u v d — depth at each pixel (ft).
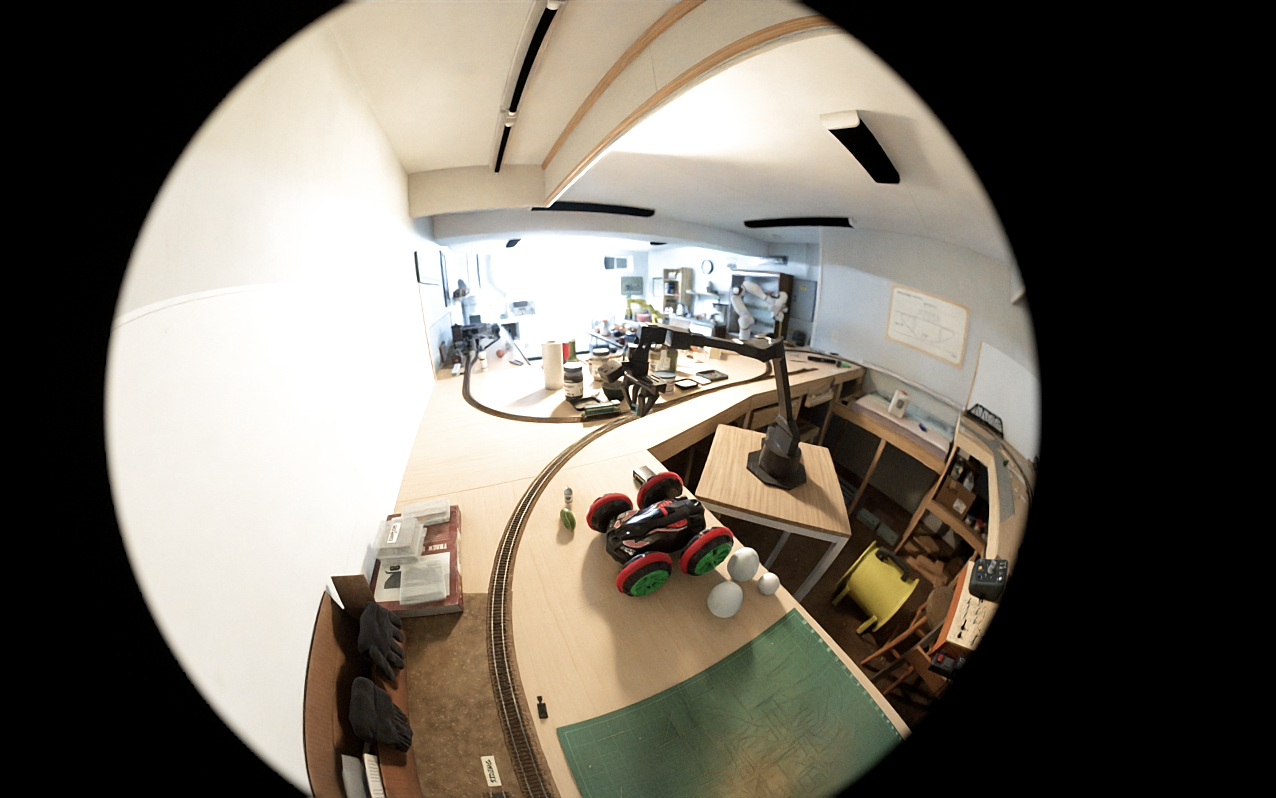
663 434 3.155
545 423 3.524
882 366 5.260
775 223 6.531
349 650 0.847
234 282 0.608
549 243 15.392
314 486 1.115
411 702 0.819
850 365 5.732
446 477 2.578
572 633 1.277
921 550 3.282
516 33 1.005
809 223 5.481
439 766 0.532
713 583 1.469
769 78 1.162
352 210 1.781
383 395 2.429
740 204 5.990
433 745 0.632
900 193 1.931
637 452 2.862
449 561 1.600
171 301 0.243
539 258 18.325
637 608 1.392
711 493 2.358
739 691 0.831
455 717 0.798
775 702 0.707
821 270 6.467
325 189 1.247
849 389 6.494
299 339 1.121
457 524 1.908
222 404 0.551
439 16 0.576
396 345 3.018
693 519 1.605
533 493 2.347
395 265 3.283
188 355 0.368
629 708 0.869
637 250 19.859
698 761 0.551
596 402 3.940
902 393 3.834
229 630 0.276
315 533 1.011
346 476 1.487
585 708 0.892
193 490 0.350
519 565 1.709
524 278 18.589
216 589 0.310
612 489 2.376
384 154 2.320
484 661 1.103
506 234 8.044
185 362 0.355
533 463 2.770
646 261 20.743
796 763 0.335
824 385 4.937
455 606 1.335
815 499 2.061
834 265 5.977
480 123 2.565
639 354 2.064
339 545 1.193
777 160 2.995
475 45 1.076
